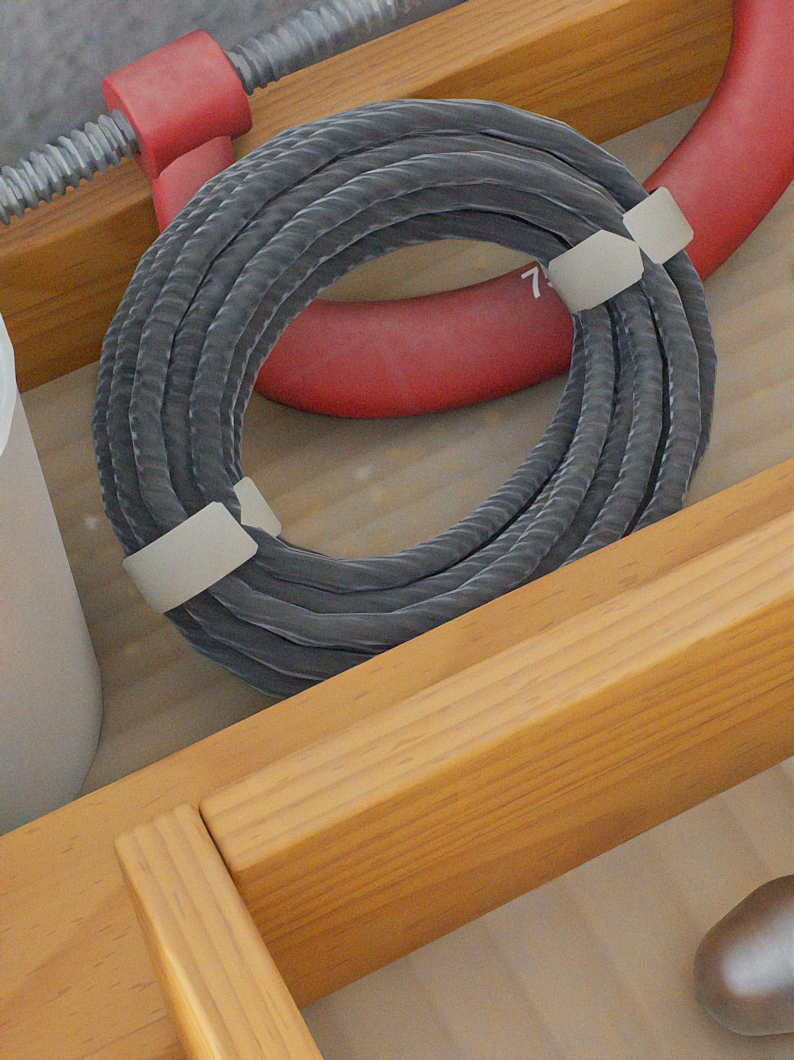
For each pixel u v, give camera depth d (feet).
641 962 1.135
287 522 1.478
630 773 1.088
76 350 1.528
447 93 1.504
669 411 1.412
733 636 1.011
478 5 1.515
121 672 1.424
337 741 0.974
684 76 1.624
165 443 1.306
